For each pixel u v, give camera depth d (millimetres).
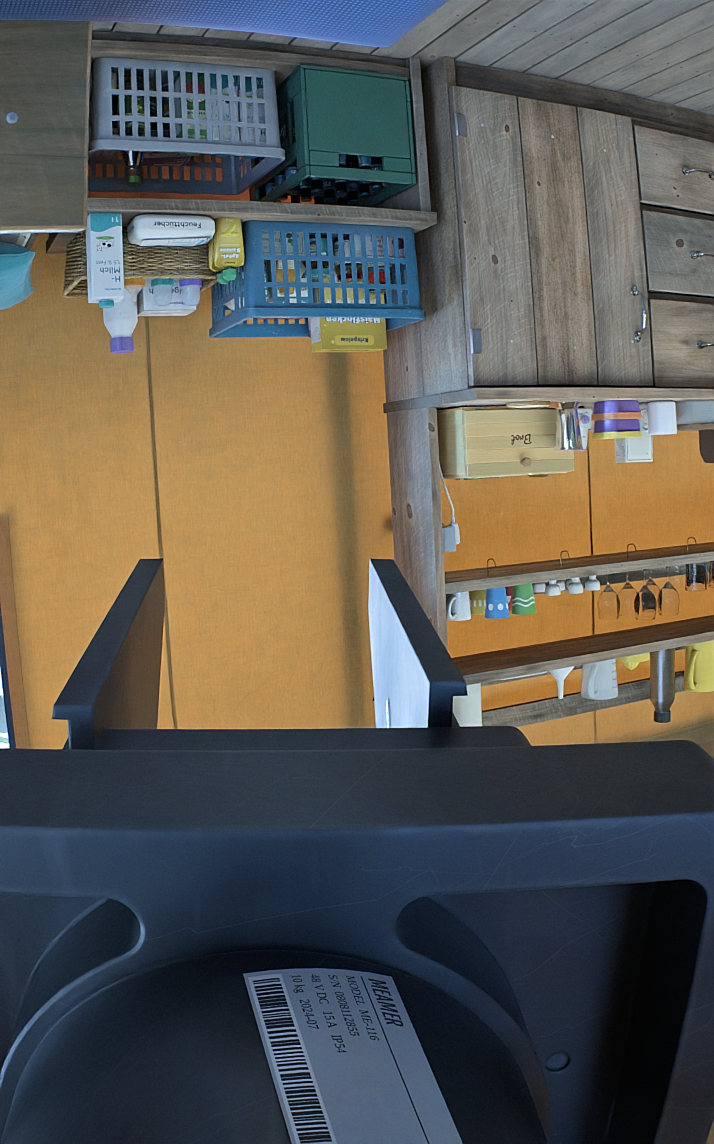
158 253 2244
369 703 2962
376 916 89
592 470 3248
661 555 3065
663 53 2291
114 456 2601
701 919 92
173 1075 71
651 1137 99
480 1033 88
